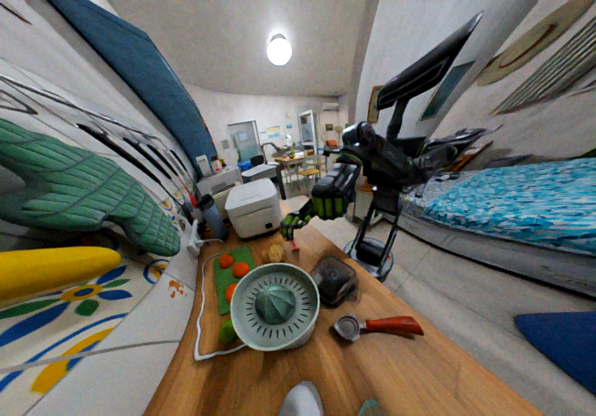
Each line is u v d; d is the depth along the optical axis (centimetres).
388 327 27.1
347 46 256.0
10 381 20.7
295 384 24.1
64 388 22.4
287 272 30.1
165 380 28.6
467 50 159.0
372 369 24.4
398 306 32.1
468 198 126.0
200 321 34.9
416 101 155.7
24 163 24.0
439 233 127.9
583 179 126.7
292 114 435.4
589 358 76.0
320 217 29.0
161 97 89.0
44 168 24.4
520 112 260.9
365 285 39.8
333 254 52.8
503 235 103.5
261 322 21.3
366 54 97.7
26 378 21.1
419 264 123.5
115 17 80.6
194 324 34.6
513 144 268.7
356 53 101.9
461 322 88.5
